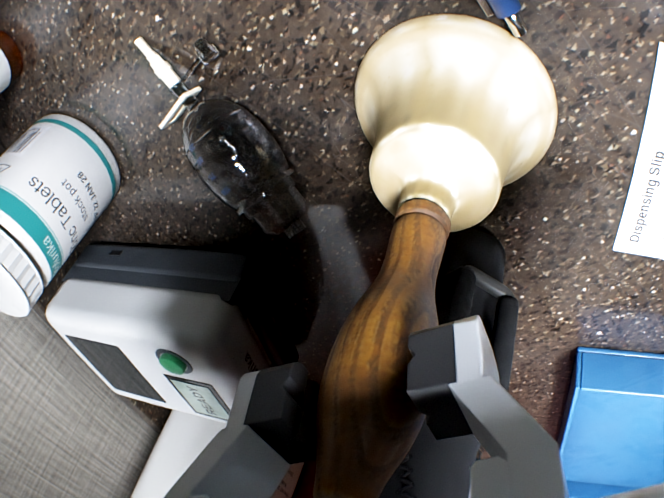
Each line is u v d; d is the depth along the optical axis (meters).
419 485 0.153
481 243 0.221
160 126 0.217
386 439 0.101
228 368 0.285
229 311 0.278
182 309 0.279
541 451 0.069
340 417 0.102
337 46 0.180
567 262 0.232
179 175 0.267
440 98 0.148
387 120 0.157
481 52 0.152
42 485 0.367
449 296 0.188
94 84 0.226
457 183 0.147
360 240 0.268
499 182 0.151
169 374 0.308
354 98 0.195
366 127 0.197
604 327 0.259
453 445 0.164
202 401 0.325
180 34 0.191
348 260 0.284
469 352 0.090
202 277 0.293
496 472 0.070
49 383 0.372
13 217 0.213
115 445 0.450
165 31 0.191
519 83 0.156
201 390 0.309
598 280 0.234
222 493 0.102
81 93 0.233
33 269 0.227
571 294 0.248
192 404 0.336
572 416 0.287
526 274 0.249
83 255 0.334
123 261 0.318
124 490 0.464
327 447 0.102
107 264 0.321
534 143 0.175
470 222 0.164
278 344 0.340
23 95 0.242
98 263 0.324
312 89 0.200
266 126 0.223
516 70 0.154
